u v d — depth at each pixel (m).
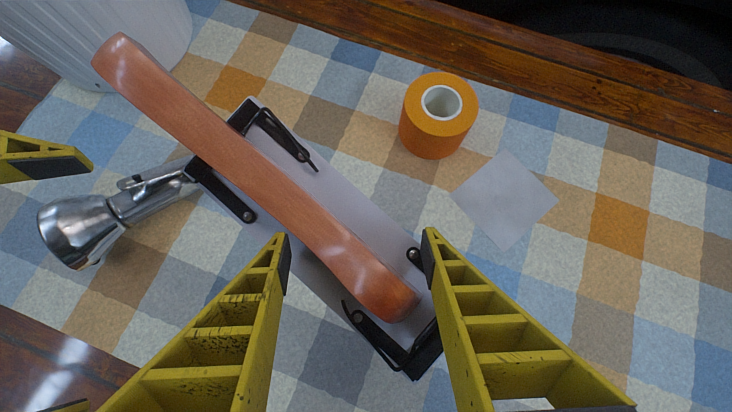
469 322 0.106
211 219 0.424
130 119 0.468
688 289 0.409
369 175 0.448
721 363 0.383
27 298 0.393
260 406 0.101
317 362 0.378
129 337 0.380
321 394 0.368
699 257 0.422
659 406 0.370
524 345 0.111
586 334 0.388
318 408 0.363
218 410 0.104
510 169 0.453
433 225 0.427
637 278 0.411
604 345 0.384
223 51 0.506
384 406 0.365
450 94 0.420
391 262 0.158
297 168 0.162
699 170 0.460
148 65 0.125
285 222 0.144
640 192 0.448
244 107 0.159
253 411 0.094
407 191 0.440
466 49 0.520
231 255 0.412
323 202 0.161
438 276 0.126
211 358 0.110
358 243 0.140
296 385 0.370
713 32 0.597
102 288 0.397
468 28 0.533
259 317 0.108
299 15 0.535
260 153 0.140
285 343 0.383
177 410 0.103
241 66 0.496
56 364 0.375
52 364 0.375
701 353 0.387
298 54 0.506
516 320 0.106
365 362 0.378
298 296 0.398
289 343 0.383
